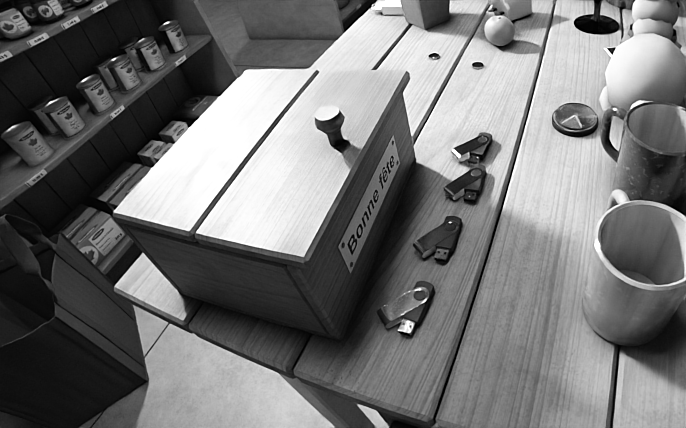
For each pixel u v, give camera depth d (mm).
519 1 781
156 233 337
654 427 275
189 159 386
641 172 387
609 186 465
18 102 1265
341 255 359
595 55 677
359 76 457
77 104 1425
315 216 312
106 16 1518
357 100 422
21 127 1111
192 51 1627
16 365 844
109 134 1602
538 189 477
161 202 345
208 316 399
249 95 461
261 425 978
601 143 474
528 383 318
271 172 356
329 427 964
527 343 345
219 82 1887
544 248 417
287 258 288
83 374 950
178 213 331
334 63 766
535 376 322
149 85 1457
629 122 413
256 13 2690
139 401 1044
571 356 330
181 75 1928
